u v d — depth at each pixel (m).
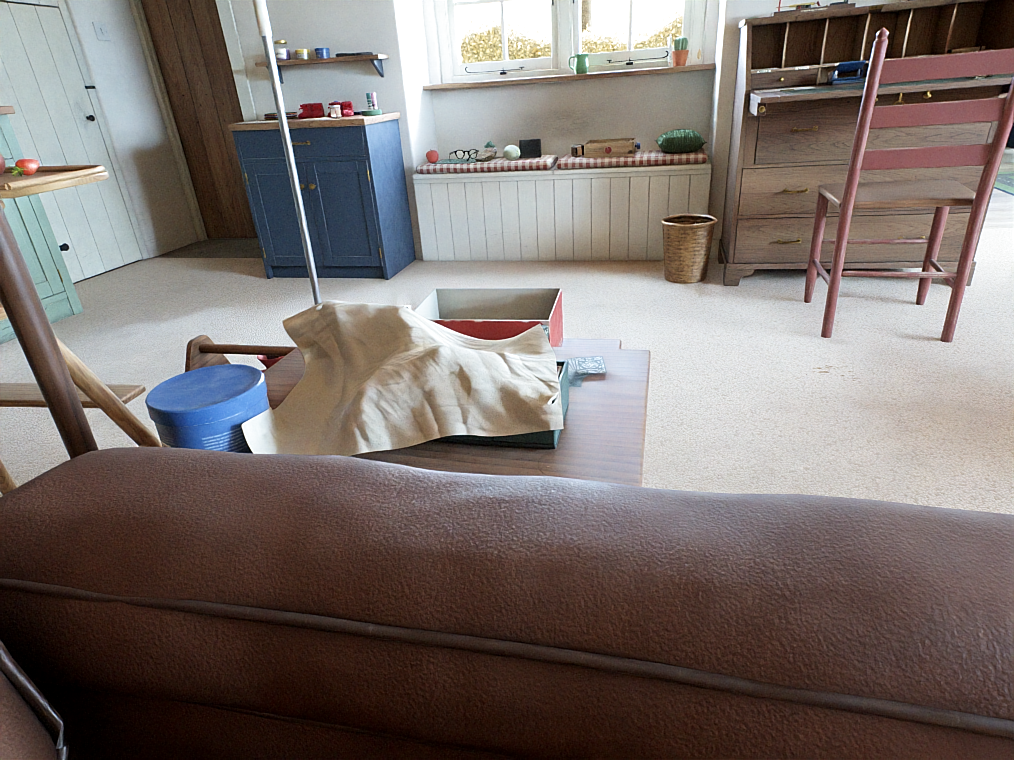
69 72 3.465
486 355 0.742
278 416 0.792
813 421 1.724
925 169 2.461
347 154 3.002
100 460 0.518
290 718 0.423
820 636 0.324
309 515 0.428
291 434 0.765
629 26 3.270
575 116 3.466
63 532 0.441
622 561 0.370
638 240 3.225
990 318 2.284
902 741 0.306
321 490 0.449
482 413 0.685
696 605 0.343
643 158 3.052
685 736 0.329
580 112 3.452
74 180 1.246
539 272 3.191
